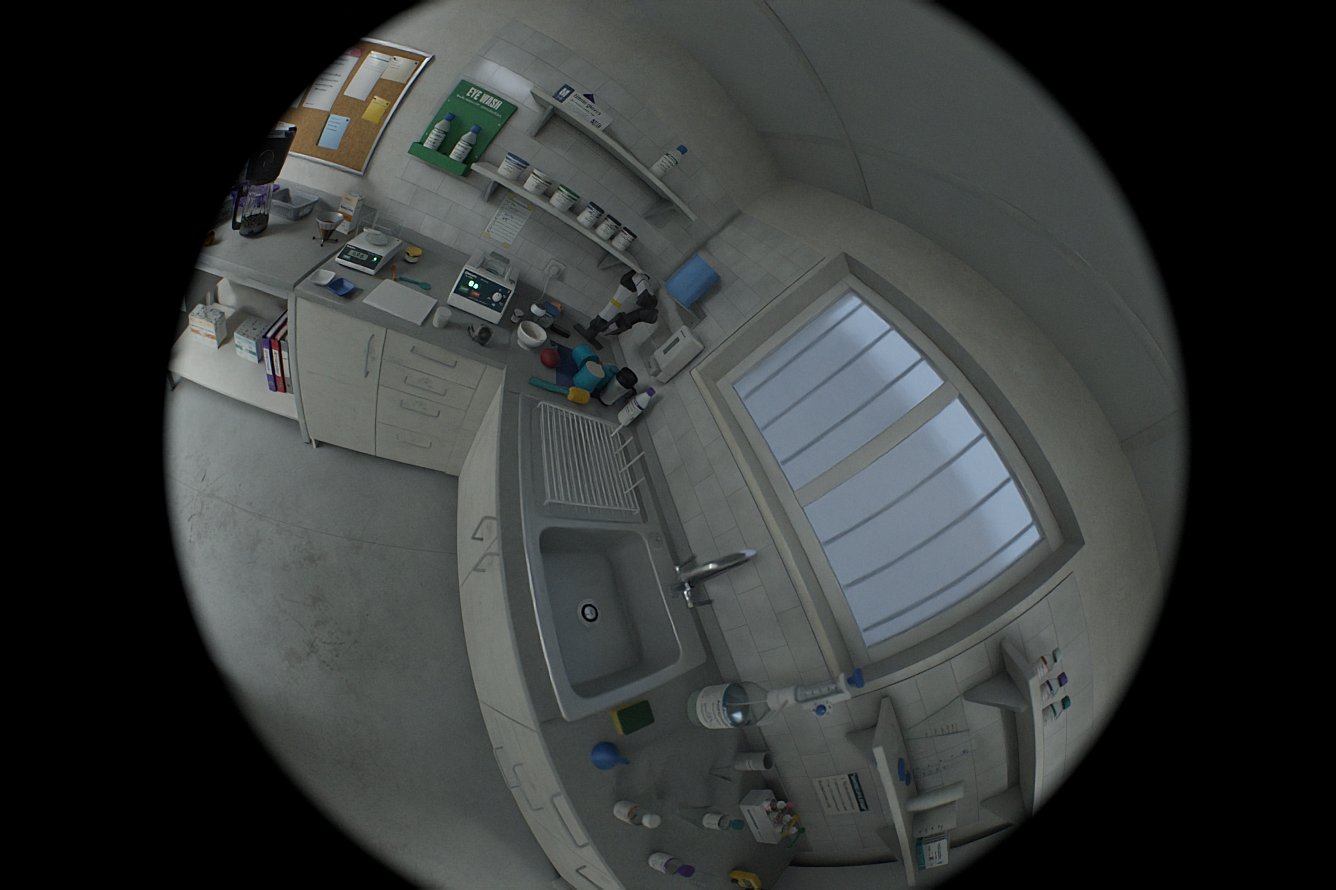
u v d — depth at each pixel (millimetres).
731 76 502
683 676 662
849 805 307
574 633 704
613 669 704
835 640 623
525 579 552
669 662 699
